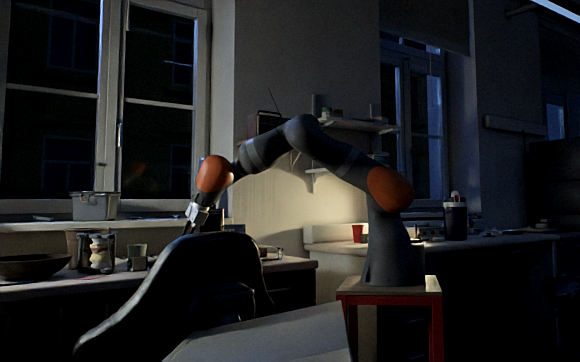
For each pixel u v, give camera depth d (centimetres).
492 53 424.9
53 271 164.2
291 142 175.8
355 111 319.1
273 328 98.3
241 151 182.4
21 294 142.8
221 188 186.7
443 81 425.4
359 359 240.9
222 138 273.2
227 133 268.3
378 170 183.1
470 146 407.3
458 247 265.5
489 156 409.1
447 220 291.9
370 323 235.9
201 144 281.5
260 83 275.9
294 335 89.3
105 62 252.5
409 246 185.9
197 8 287.2
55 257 177.1
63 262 165.5
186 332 109.8
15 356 210.5
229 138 265.9
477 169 400.5
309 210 289.6
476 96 405.1
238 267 123.7
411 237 307.0
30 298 144.2
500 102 426.3
